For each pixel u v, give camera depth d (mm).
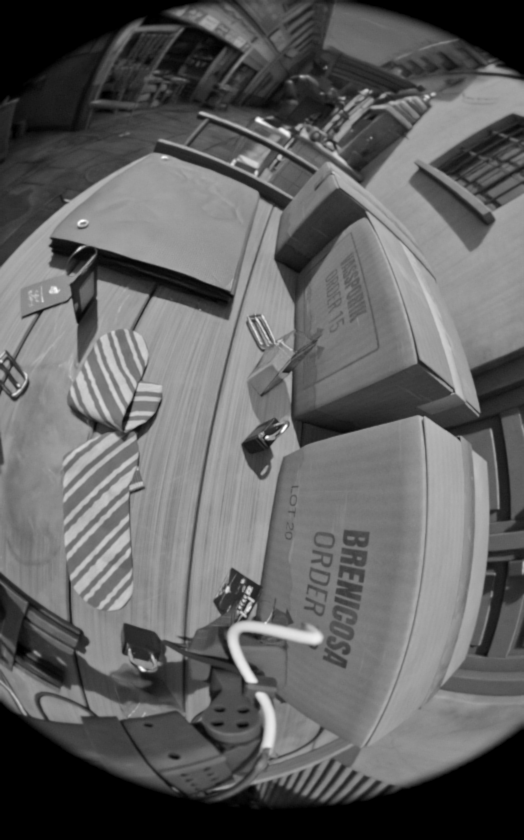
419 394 271
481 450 573
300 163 571
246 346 383
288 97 1091
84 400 216
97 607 159
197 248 331
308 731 172
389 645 113
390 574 148
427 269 457
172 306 331
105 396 230
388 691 84
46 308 220
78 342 242
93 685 94
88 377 231
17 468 162
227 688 60
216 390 333
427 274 420
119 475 228
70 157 934
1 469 149
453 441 210
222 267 348
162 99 1840
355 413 340
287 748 130
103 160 1142
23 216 703
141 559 214
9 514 139
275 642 111
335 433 431
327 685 123
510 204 440
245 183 543
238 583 231
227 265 354
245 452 329
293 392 396
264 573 275
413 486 166
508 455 487
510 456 480
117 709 85
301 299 454
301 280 479
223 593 234
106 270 283
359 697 94
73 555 169
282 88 6408
